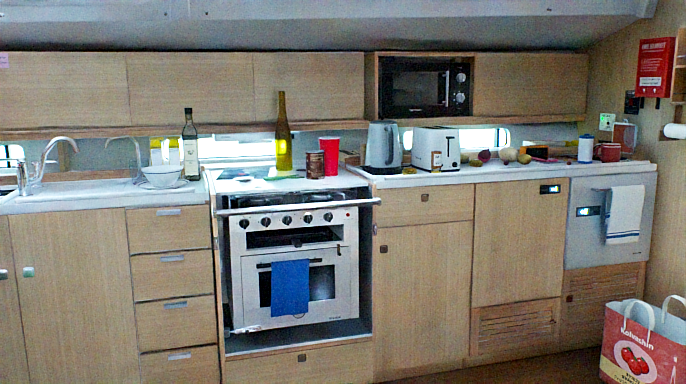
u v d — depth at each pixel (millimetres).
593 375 2423
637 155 2642
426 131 2310
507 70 2766
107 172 2240
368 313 2244
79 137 2281
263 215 2040
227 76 2396
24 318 1880
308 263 2071
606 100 2815
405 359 2335
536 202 2368
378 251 2205
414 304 2297
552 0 2402
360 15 2259
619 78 2721
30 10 2006
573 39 2777
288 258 2096
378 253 2207
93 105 2270
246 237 2227
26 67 2178
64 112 2245
